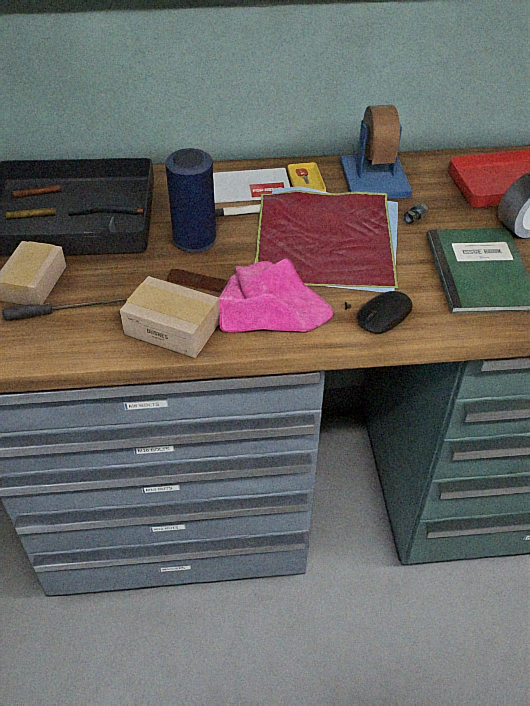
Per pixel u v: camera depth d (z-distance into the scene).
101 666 1.718
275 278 1.255
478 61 1.451
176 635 1.769
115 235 1.303
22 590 1.845
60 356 1.162
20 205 1.429
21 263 1.246
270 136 1.526
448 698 1.674
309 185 1.480
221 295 1.255
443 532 1.642
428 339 1.192
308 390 1.281
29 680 1.696
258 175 1.504
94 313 1.229
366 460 2.119
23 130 1.463
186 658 1.732
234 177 1.498
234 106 1.469
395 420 1.797
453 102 1.510
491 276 1.277
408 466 1.703
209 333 1.183
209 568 1.712
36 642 1.756
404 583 1.863
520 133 1.579
